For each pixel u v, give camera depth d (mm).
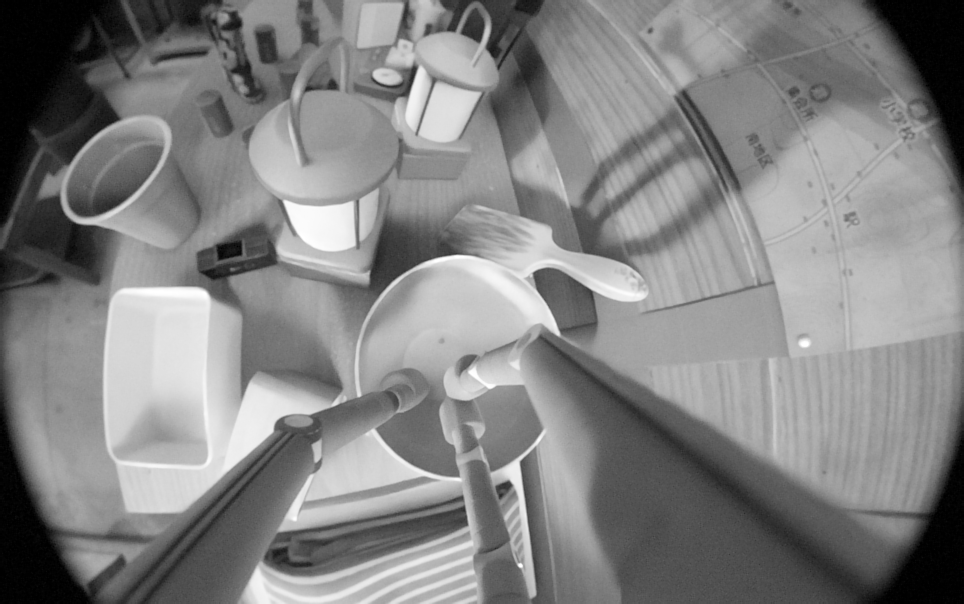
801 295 106
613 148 242
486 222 300
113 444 74
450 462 184
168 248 163
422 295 240
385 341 227
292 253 184
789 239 110
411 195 321
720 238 161
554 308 364
